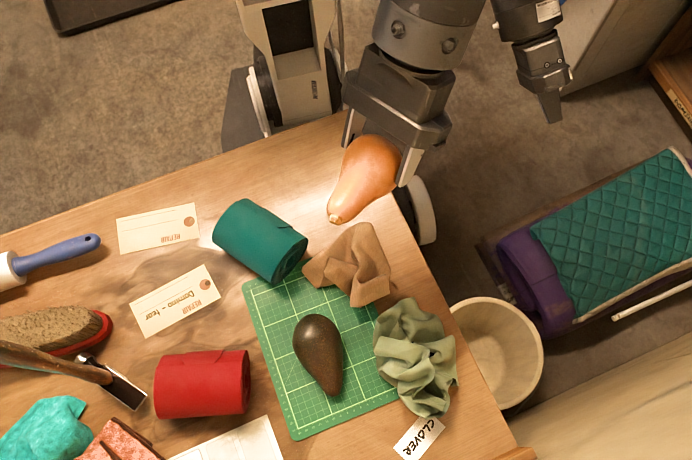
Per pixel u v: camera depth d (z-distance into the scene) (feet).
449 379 2.569
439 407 2.492
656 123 6.237
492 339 5.404
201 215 3.006
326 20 3.279
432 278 2.912
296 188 3.066
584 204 4.970
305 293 2.864
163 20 6.587
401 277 2.911
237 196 3.045
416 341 2.767
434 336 2.772
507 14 2.654
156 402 2.464
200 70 6.374
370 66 1.831
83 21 6.552
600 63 5.888
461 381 2.746
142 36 6.510
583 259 4.852
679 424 1.924
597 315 5.057
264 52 3.339
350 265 2.791
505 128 6.192
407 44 1.654
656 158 5.177
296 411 2.678
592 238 4.908
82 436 2.572
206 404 2.481
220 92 6.286
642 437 1.979
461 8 1.587
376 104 1.867
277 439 2.647
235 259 2.929
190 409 2.488
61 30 6.361
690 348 4.053
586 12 5.222
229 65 6.402
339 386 2.630
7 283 2.751
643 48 6.015
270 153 3.133
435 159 6.057
